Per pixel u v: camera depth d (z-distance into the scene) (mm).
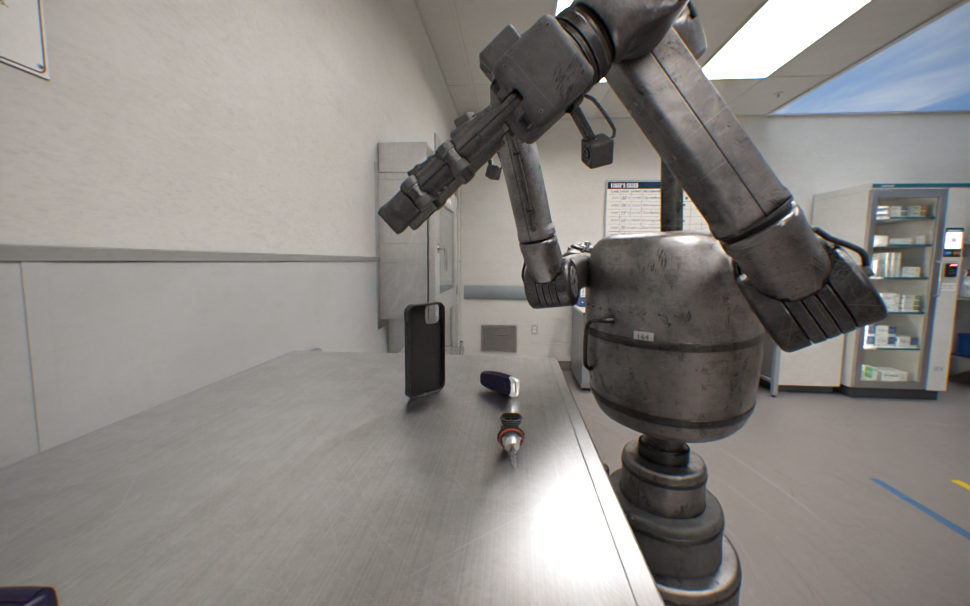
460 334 4279
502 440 433
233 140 803
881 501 1926
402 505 336
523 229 697
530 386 659
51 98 488
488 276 4197
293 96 1017
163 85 642
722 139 356
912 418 2969
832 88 3262
